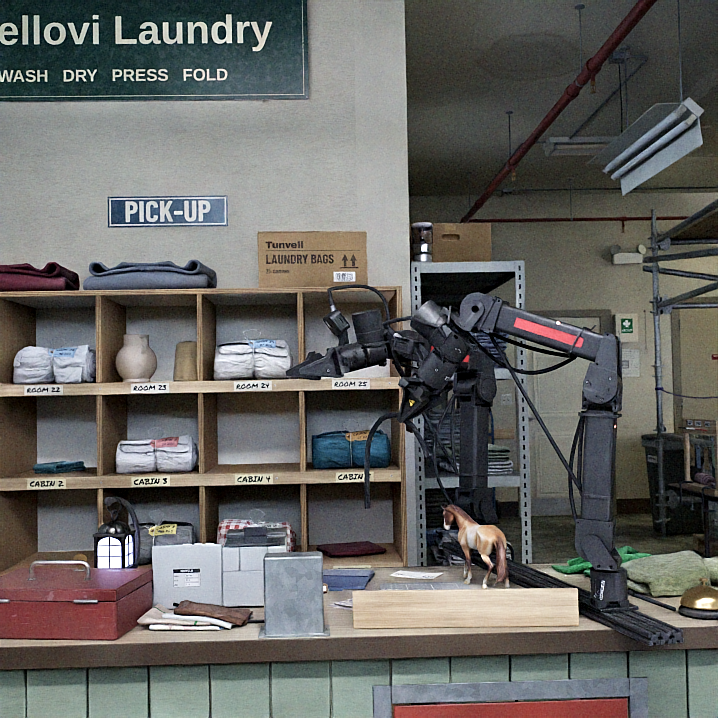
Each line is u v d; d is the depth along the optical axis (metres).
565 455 9.803
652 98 6.647
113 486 3.210
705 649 1.584
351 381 3.250
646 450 8.765
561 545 7.979
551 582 1.843
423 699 1.560
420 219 9.825
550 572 2.045
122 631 1.570
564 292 9.854
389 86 3.747
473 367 2.167
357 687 1.561
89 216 3.687
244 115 3.722
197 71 3.709
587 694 1.570
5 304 3.300
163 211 3.693
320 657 1.533
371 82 3.745
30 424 3.557
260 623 1.642
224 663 1.555
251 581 1.757
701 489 5.096
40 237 3.677
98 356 3.237
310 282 3.320
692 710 1.579
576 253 9.872
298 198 3.719
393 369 3.500
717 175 9.140
